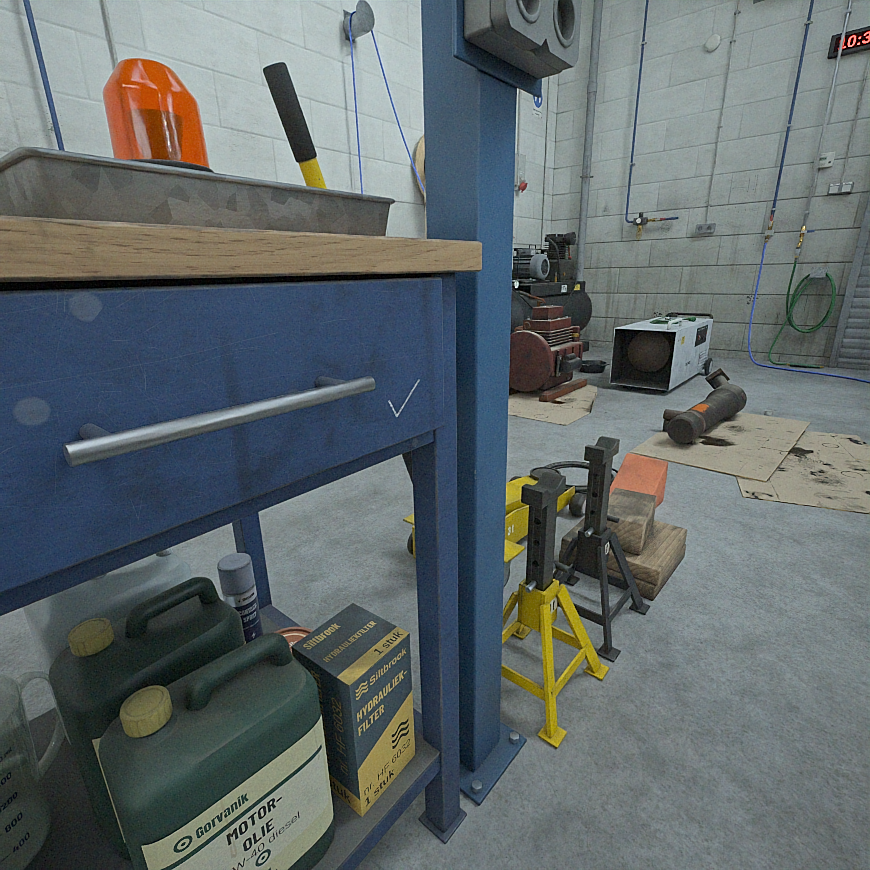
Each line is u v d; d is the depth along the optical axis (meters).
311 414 0.394
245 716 0.476
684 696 0.990
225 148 2.649
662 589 1.318
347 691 0.560
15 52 1.978
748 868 0.708
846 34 3.562
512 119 0.576
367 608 1.268
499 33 0.471
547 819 0.775
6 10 1.941
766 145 4.034
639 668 1.061
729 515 1.701
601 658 1.090
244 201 0.372
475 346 0.610
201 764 0.437
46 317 0.255
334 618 0.663
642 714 0.952
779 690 1.000
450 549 0.614
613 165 4.810
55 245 0.249
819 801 0.794
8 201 0.324
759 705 0.967
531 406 3.094
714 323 4.596
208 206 0.353
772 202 4.101
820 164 3.828
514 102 0.573
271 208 0.391
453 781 0.740
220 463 0.343
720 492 1.874
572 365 3.140
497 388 0.663
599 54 4.646
